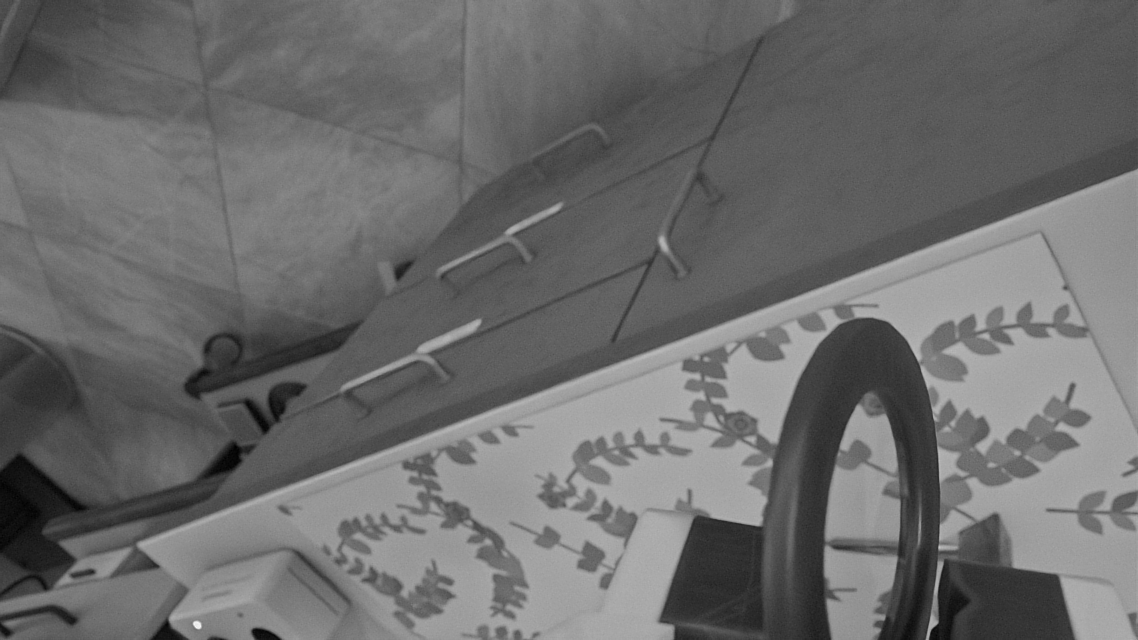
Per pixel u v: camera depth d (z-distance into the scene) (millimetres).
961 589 78
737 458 570
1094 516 530
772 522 65
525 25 1311
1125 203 416
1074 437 500
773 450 559
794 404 69
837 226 581
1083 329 458
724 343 520
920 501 91
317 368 1639
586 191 1000
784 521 65
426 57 1379
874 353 80
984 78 636
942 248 452
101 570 1399
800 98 833
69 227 1785
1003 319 466
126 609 1138
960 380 495
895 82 728
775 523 65
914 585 89
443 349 846
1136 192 412
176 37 1463
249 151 1567
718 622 72
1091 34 596
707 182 737
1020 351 475
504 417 600
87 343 1990
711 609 74
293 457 835
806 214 622
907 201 554
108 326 1938
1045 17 661
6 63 1545
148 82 1529
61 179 1712
